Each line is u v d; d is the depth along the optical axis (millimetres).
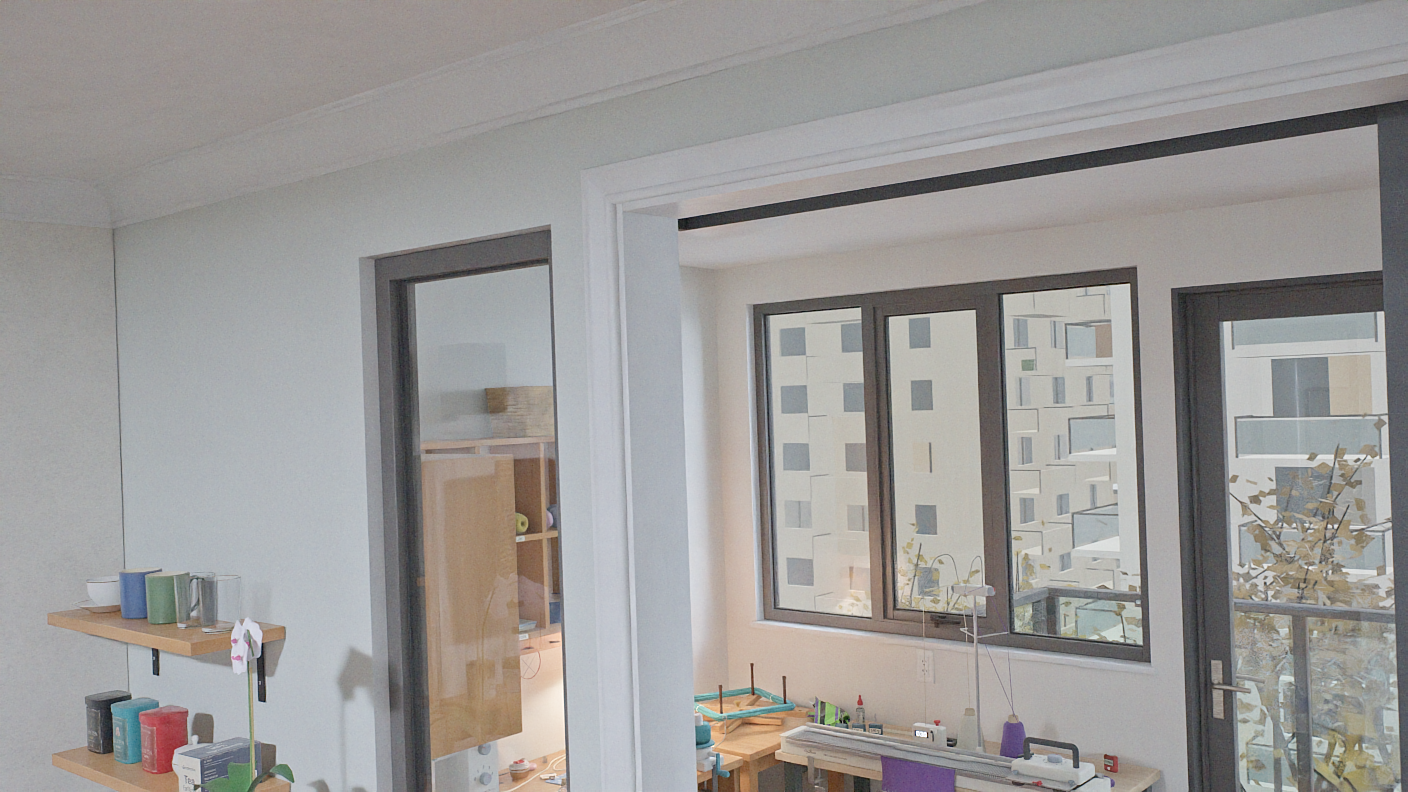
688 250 4261
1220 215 3639
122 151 2384
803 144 1531
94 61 1782
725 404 4881
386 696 2191
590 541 1808
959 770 3645
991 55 1376
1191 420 3774
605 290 1764
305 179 2276
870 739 3998
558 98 1814
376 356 2195
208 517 2536
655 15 1617
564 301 1833
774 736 4246
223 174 2428
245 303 2424
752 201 1703
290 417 2327
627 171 1725
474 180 1962
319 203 2248
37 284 2656
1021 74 1353
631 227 1765
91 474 2732
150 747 2429
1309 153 2837
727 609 4897
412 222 2069
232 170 2402
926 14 1423
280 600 2363
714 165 1626
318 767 2290
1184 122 1285
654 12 1608
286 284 2326
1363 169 3080
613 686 1767
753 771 4091
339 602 2234
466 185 1975
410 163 2069
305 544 2302
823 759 3977
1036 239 4016
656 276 1803
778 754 4094
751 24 1569
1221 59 1204
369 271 2188
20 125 2149
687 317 4767
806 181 1559
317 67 1853
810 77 1536
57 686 2665
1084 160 1505
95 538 2735
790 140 1542
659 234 1811
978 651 4159
